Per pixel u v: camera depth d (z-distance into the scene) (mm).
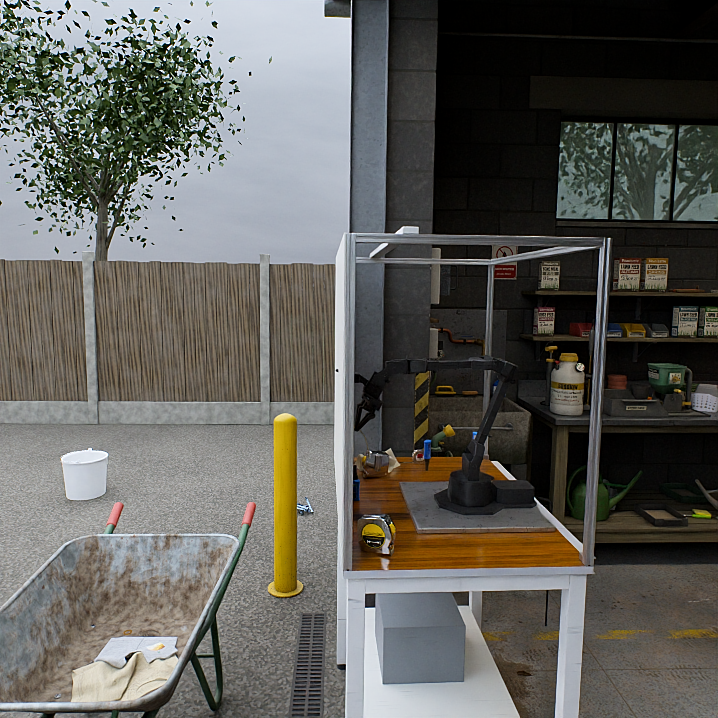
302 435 5928
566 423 2970
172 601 2033
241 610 2673
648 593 2865
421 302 2420
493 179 3459
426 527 1535
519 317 3558
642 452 3691
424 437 2480
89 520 3688
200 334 6255
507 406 3407
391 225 2380
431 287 2546
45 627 1731
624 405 3034
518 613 2671
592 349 3037
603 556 3264
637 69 3423
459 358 3566
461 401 3473
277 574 2816
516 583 1360
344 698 2103
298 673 2235
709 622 2617
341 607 2233
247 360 6306
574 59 3402
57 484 4357
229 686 2159
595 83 3422
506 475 2036
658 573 3072
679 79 3443
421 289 2414
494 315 3545
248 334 6276
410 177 2362
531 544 1471
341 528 1308
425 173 2363
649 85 3436
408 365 1679
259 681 2189
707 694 2144
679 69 3433
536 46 3385
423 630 1825
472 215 3478
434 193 3454
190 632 1921
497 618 2628
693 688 2175
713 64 3437
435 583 1347
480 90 3400
